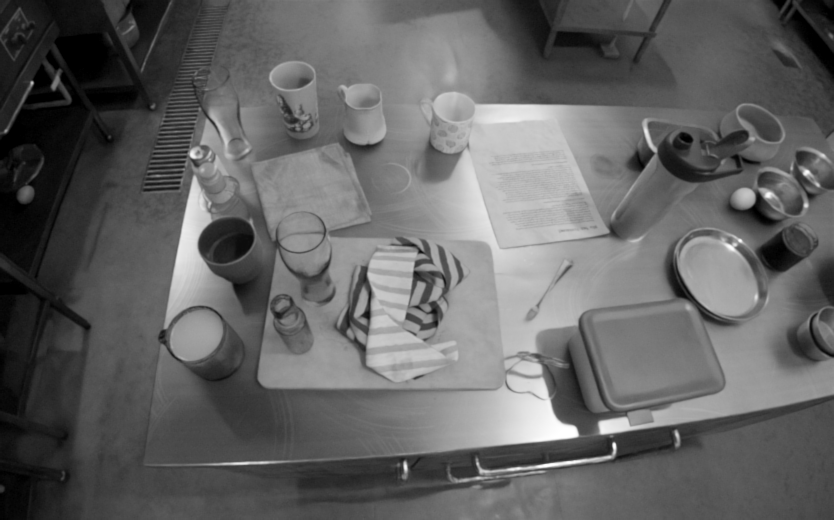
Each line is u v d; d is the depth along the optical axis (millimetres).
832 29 2714
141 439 1387
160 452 573
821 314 699
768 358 697
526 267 753
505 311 711
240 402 615
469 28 2579
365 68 2338
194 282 700
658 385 575
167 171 1932
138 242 1743
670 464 1455
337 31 2485
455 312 689
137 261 1702
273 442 593
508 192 828
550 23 2327
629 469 1443
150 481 1327
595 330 608
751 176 902
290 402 621
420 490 1380
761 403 658
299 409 617
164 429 589
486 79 2357
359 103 849
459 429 618
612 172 873
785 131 990
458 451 612
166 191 1875
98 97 2136
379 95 808
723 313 722
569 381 661
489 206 809
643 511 1377
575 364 661
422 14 2619
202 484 1339
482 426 622
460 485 1394
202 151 691
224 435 592
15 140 1707
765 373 683
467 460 1057
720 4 3043
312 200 786
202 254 616
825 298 763
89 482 1304
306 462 590
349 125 827
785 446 1496
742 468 1454
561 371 668
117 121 2059
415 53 2427
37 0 1353
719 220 834
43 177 1621
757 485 1425
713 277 757
